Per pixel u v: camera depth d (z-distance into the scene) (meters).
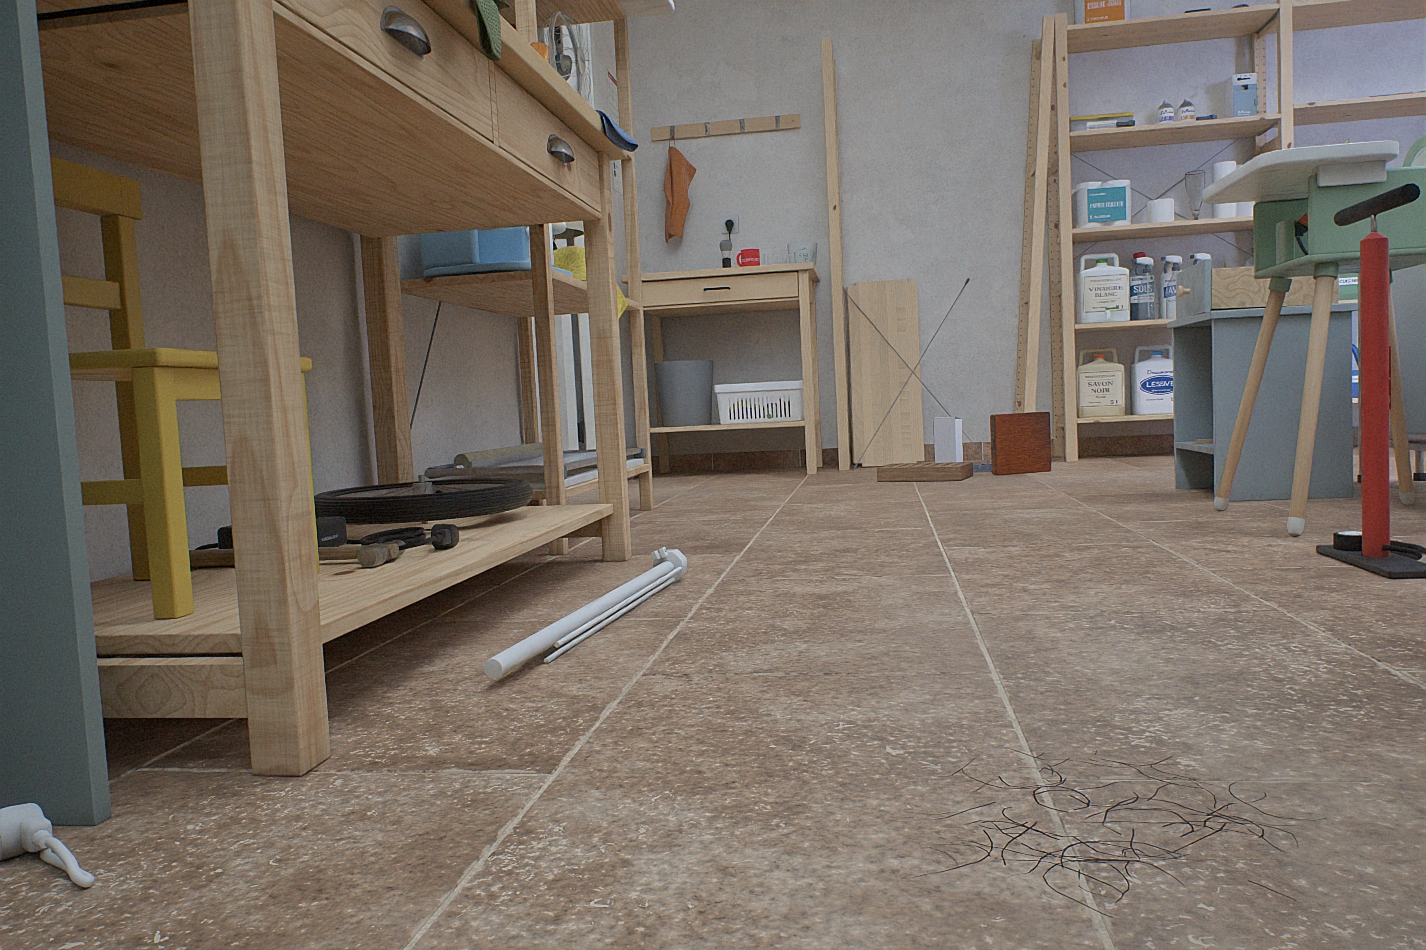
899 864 0.672
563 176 1.759
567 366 4.088
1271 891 0.612
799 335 4.558
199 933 0.626
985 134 4.368
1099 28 3.995
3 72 0.767
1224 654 1.140
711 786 0.824
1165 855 0.666
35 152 0.772
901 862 0.674
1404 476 2.279
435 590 1.217
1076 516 2.395
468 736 0.983
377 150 1.404
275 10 0.915
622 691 1.116
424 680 1.200
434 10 1.262
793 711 1.011
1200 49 4.211
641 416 3.000
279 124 0.897
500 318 2.941
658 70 4.565
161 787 0.885
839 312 4.215
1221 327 2.505
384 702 1.116
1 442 0.791
